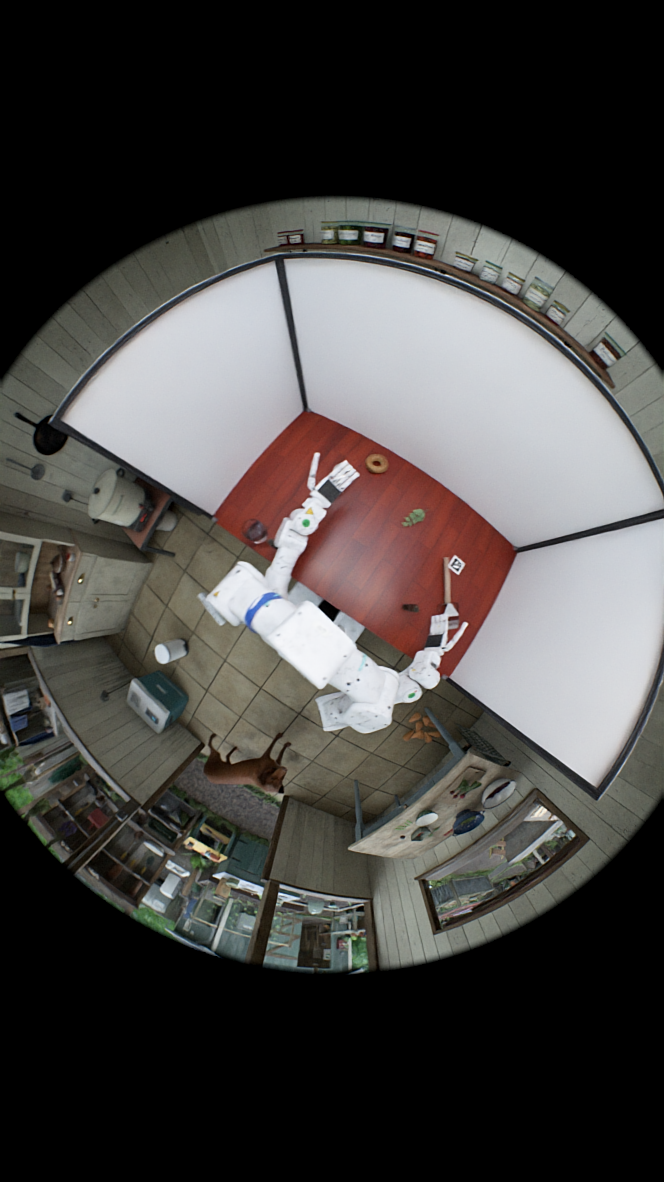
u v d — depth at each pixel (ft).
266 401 2.353
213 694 5.665
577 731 0.818
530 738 1.198
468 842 2.347
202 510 2.741
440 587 3.041
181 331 0.775
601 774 0.398
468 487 2.736
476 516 3.068
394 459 3.114
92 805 2.267
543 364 0.661
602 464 0.891
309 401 2.933
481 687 2.246
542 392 0.887
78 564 3.071
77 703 3.017
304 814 4.984
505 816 2.219
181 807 5.203
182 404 1.423
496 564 3.038
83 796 2.250
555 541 2.124
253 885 2.961
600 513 1.257
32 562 1.903
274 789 3.317
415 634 3.024
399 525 3.078
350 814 5.441
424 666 2.251
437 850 2.687
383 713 1.429
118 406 0.879
